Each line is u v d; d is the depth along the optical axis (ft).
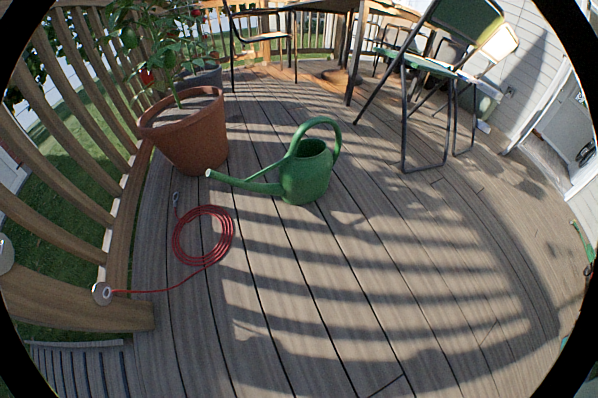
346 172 2.407
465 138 3.321
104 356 0.910
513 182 2.433
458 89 4.611
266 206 2.059
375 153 2.690
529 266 1.330
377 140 2.922
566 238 1.399
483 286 1.338
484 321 1.103
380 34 5.526
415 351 1.089
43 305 0.320
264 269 1.618
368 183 2.288
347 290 1.493
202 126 1.769
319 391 0.967
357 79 4.698
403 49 1.534
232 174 2.377
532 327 0.823
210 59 1.632
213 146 2.121
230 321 1.313
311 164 1.641
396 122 3.408
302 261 1.673
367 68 6.592
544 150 4.168
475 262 1.531
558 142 4.503
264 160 2.548
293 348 1.194
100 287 0.789
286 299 1.451
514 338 0.855
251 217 1.968
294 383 1.013
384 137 2.998
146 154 2.137
